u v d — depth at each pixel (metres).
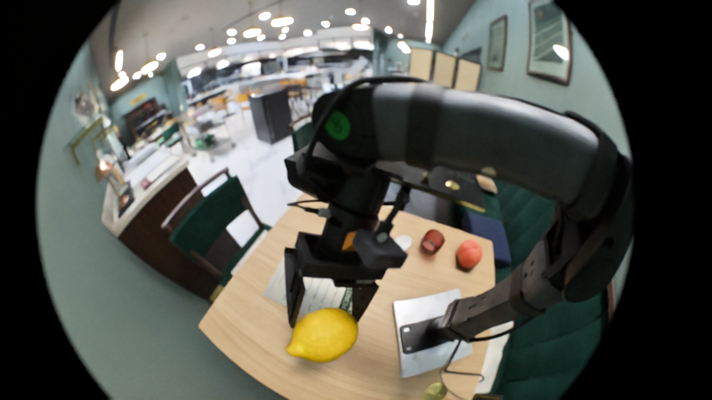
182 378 0.124
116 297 0.132
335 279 0.171
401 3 2.061
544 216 0.457
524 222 0.618
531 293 0.074
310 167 0.181
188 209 0.684
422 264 0.439
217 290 0.980
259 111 2.203
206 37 2.820
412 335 0.290
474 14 1.041
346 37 5.714
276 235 0.524
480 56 1.395
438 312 0.326
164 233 0.566
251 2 1.660
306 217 0.573
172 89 4.350
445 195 0.644
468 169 0.088
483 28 0.971
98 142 0.417
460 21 1.948
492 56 1.012
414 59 1.901
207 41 3.250
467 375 0.191
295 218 0.571
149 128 3.651
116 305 0.115
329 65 8.429
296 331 0.166
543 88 0.374
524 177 0.057
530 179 0.054
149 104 4.015
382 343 0.302
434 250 0.467
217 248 0.926
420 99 0.076
